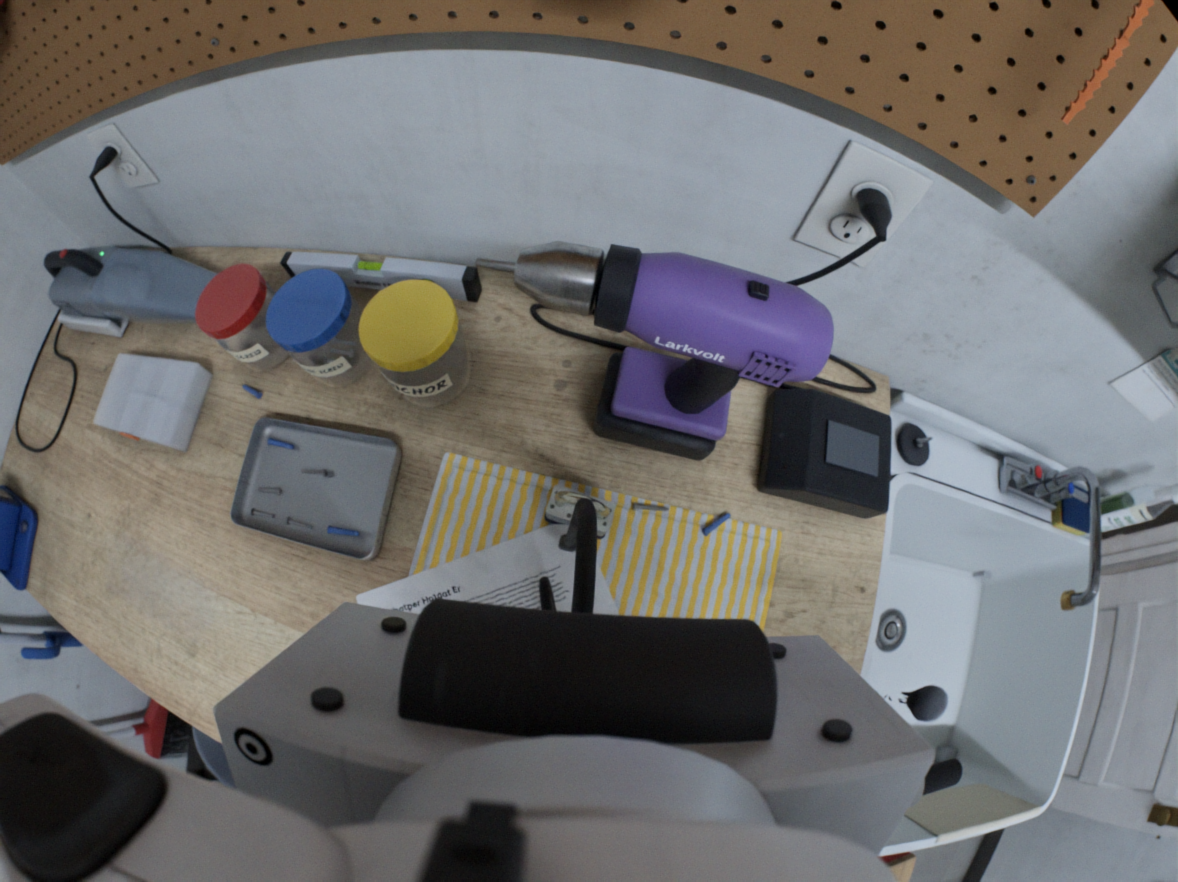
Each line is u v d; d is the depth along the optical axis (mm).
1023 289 248
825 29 143
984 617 672
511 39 224
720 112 244
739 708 71
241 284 387
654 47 194
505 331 470
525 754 54
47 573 414
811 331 235
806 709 77
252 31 194
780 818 57
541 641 81
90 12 123
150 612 404
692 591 403
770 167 274
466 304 480
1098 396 285
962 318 322
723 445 436
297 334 368
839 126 216
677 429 383
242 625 402
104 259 425
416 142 333
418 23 199
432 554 417
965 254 257
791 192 288
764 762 63
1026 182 153
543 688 74
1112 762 444
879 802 56
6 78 138
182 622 402
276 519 427
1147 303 151
